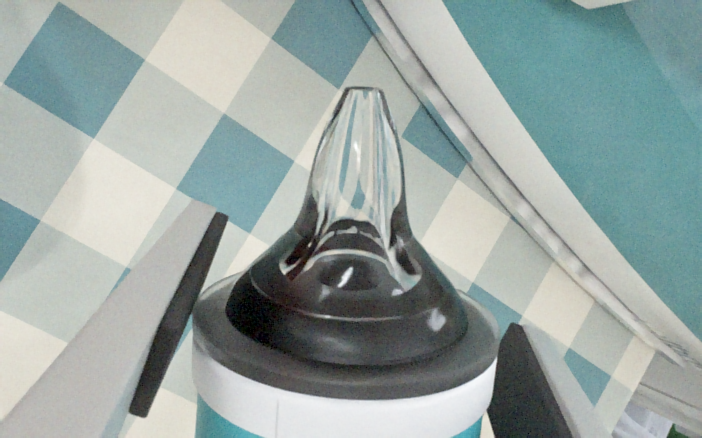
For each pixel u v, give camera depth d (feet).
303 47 0.687
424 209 0.760
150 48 0.633
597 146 0.629
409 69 0.704
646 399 1.737
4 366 0.620
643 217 0.666
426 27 0.648
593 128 0.616
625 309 0.853
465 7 0.603
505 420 0.312
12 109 0.597
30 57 0.597
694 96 0.579
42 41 0.599
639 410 3.819
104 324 0.210
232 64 0.662
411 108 0.739
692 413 1.548
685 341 0.814
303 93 0.692
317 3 0.686
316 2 0.686
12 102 0.596
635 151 0.614
